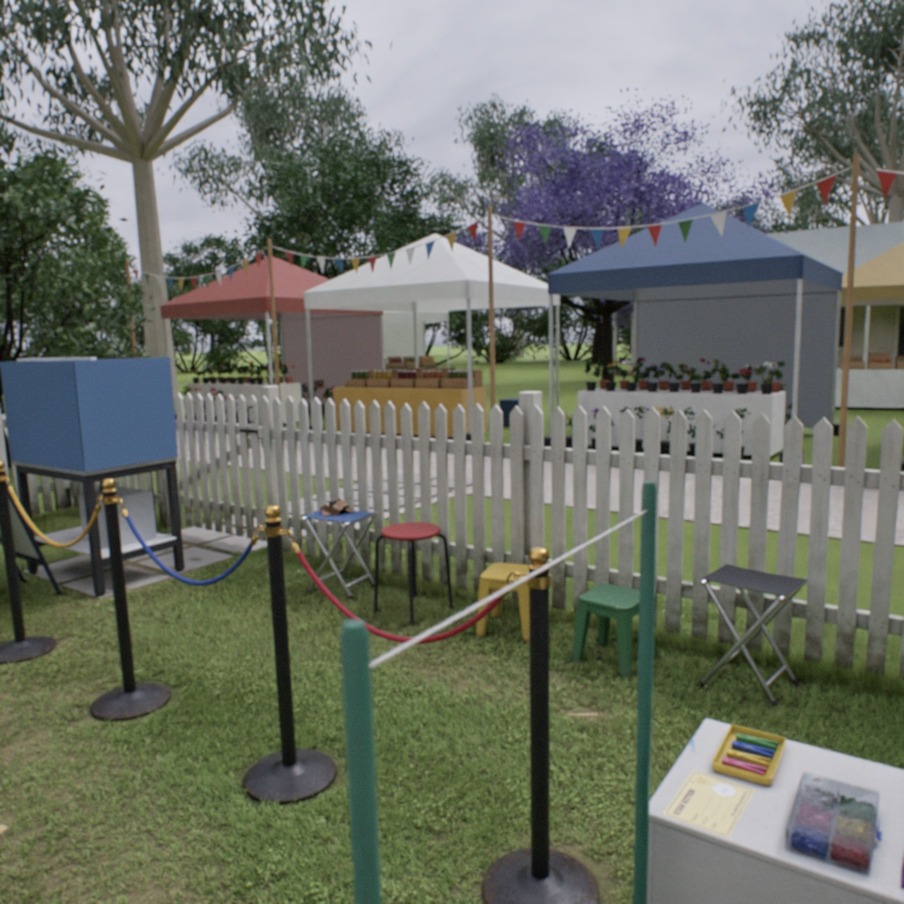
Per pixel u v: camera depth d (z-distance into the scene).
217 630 3.640
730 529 3.152
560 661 3.216
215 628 3.652
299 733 2.645
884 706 2.731
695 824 1.135
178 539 4.585
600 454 3.453
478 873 1.938
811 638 3.022
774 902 1.067
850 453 2.843
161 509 5.705
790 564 3.030
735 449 3.094
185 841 2.088
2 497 3.315
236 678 3.122
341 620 3.694
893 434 2.750
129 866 1.983
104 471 4.138
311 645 3.411
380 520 4.315
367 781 0.555
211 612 3.842
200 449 5.315
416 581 4.193
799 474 2.961
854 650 3.183
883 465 2.783
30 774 2.432
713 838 1.108
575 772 2.381
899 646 3.225
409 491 4.157
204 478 5.336
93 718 2.802
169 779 2.388
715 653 3.191
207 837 2.104
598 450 3.456
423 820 2.143
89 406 4.033
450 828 2.123
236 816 2.172
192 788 2.334
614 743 2.550
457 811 2.180
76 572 4.642
